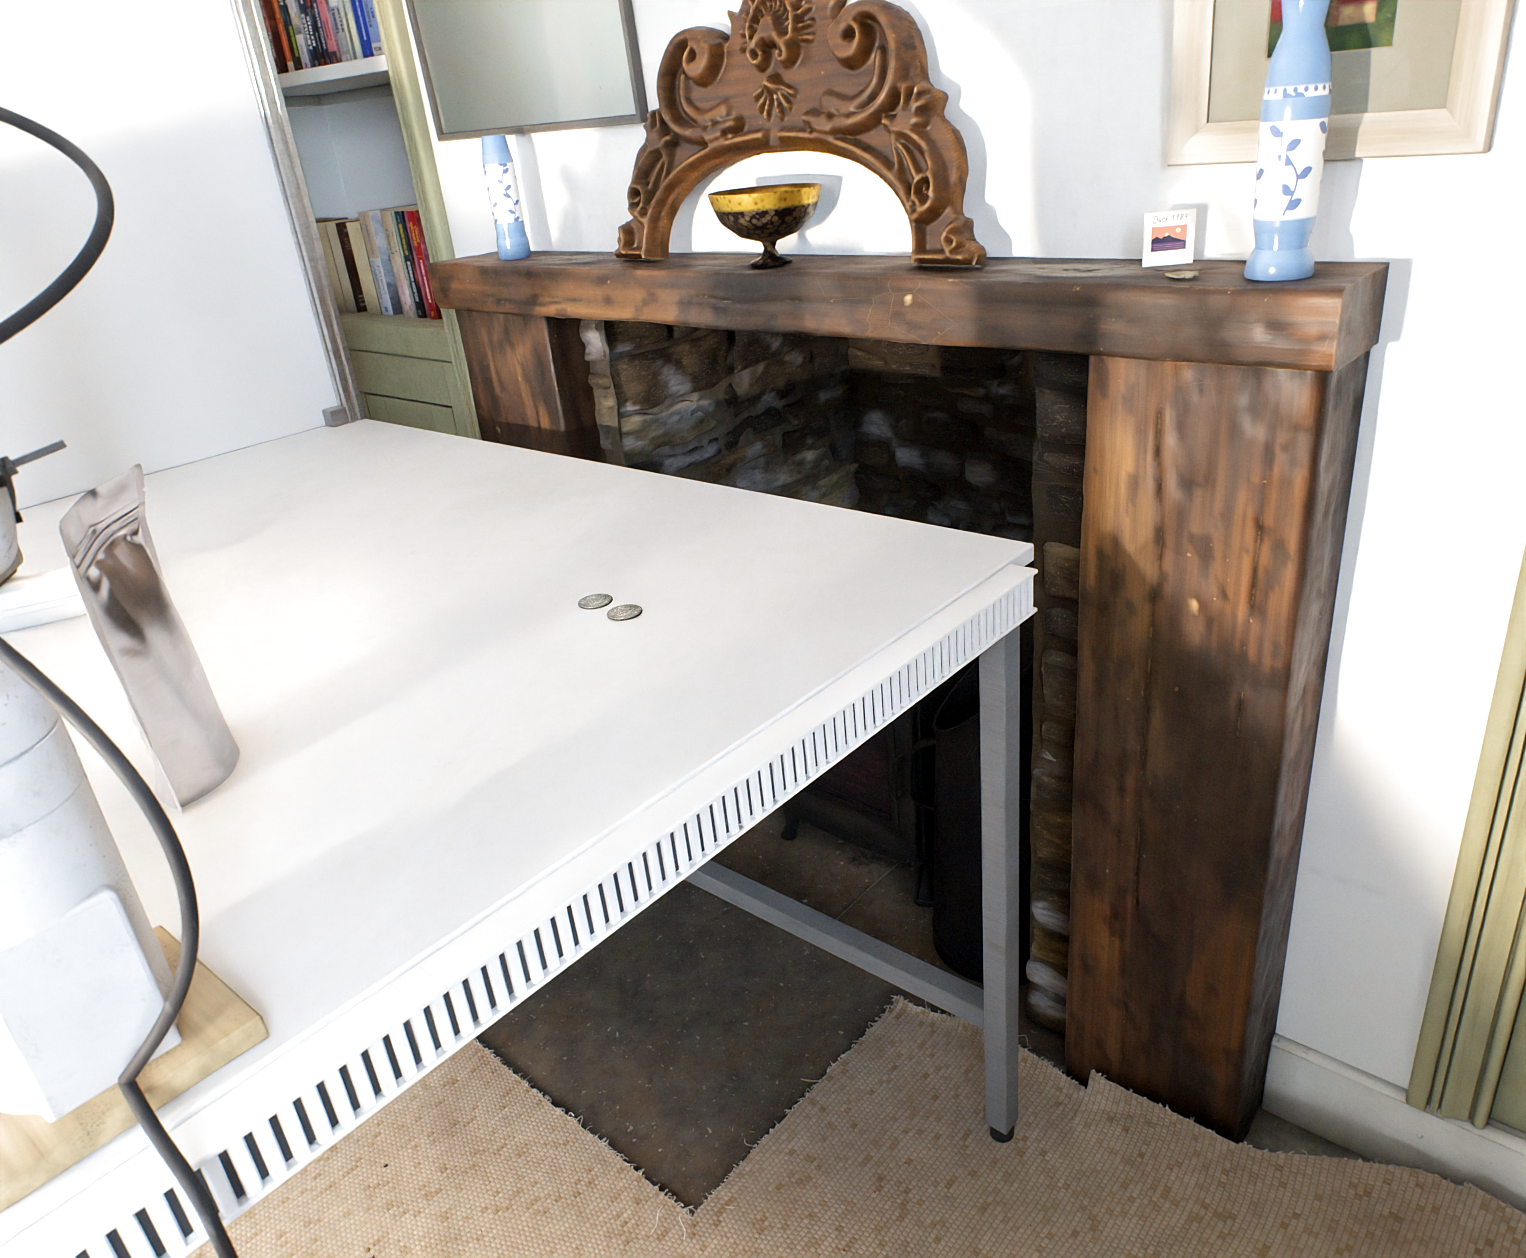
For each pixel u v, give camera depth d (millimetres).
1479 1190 1259
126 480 782
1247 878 1202
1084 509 1161
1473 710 1105
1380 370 1041
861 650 917
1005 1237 1321
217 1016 567
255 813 768
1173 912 1288
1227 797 1179
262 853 723
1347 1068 1357
